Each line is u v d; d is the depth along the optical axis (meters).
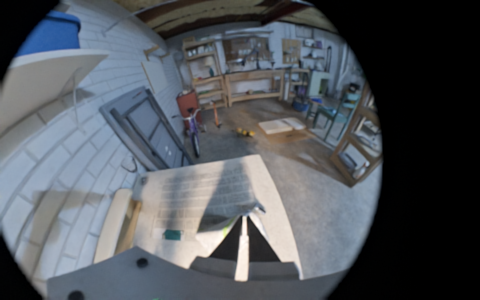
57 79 0.154
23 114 0.120
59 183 0.249
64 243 0.198
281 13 0.696
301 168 0.965
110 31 0.443
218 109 2.845
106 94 0.501
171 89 1.899
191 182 0.529
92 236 0.312
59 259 0.154
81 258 0.227
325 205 0.572
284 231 0.244
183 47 1.854
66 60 0.121
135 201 0.525
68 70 0.161
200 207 0.424
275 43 1.601
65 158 0.283
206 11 1.038
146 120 0.808
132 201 0.499
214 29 1.722
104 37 0.405
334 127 1.047
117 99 0.541
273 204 0.324
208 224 0.357
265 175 0.418
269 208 0.321
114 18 0.440
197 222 0.382
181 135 2.055
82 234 0.275
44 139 0.205
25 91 0.079
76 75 0.218
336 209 0.473
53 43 0.079
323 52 1.106
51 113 0.224
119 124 0.536
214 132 2.081
